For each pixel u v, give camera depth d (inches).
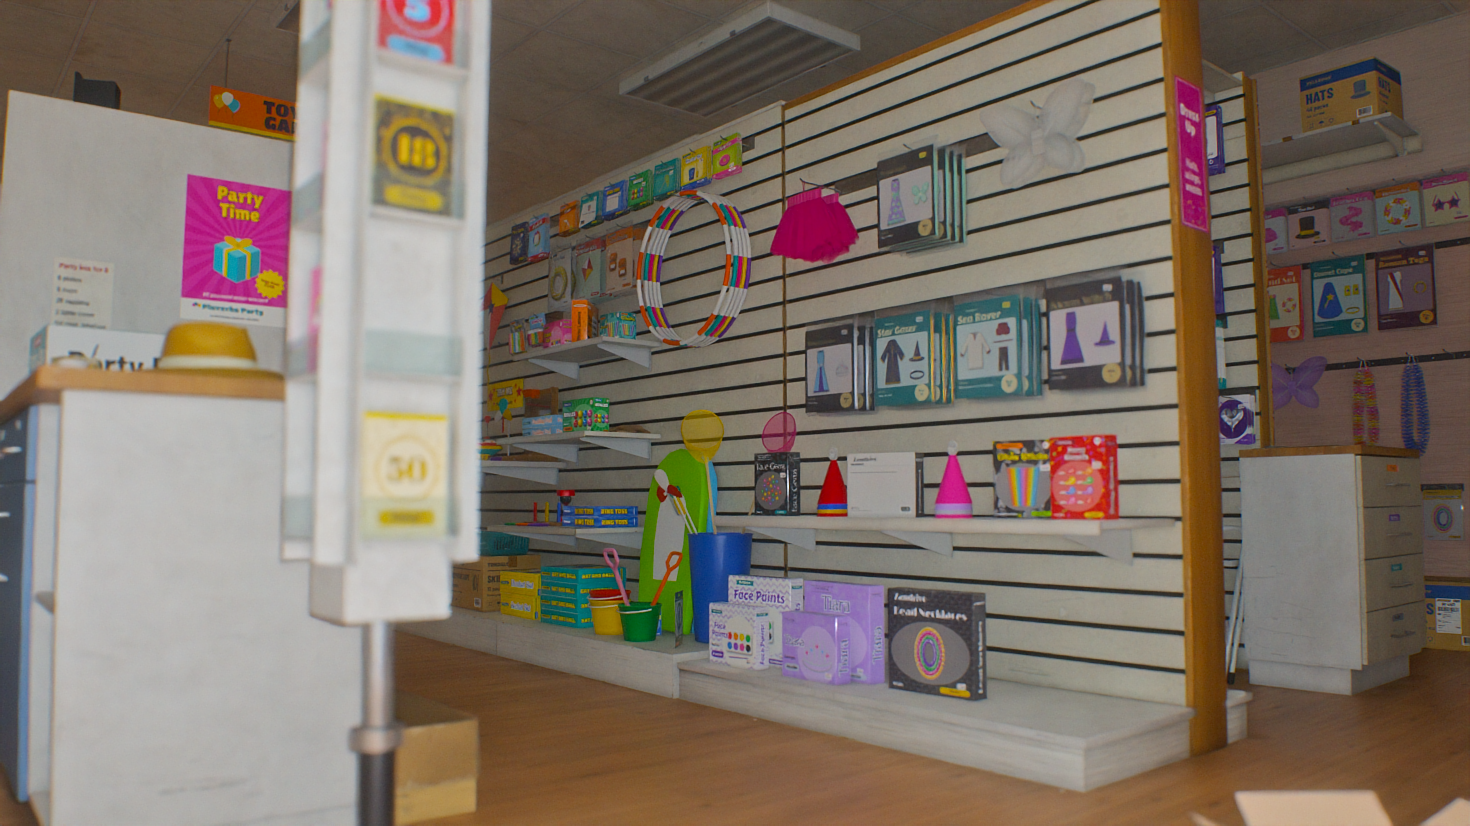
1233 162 164.54
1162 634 110.86
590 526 177.82
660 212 171.98
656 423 183.69
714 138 174.92
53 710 67.44
